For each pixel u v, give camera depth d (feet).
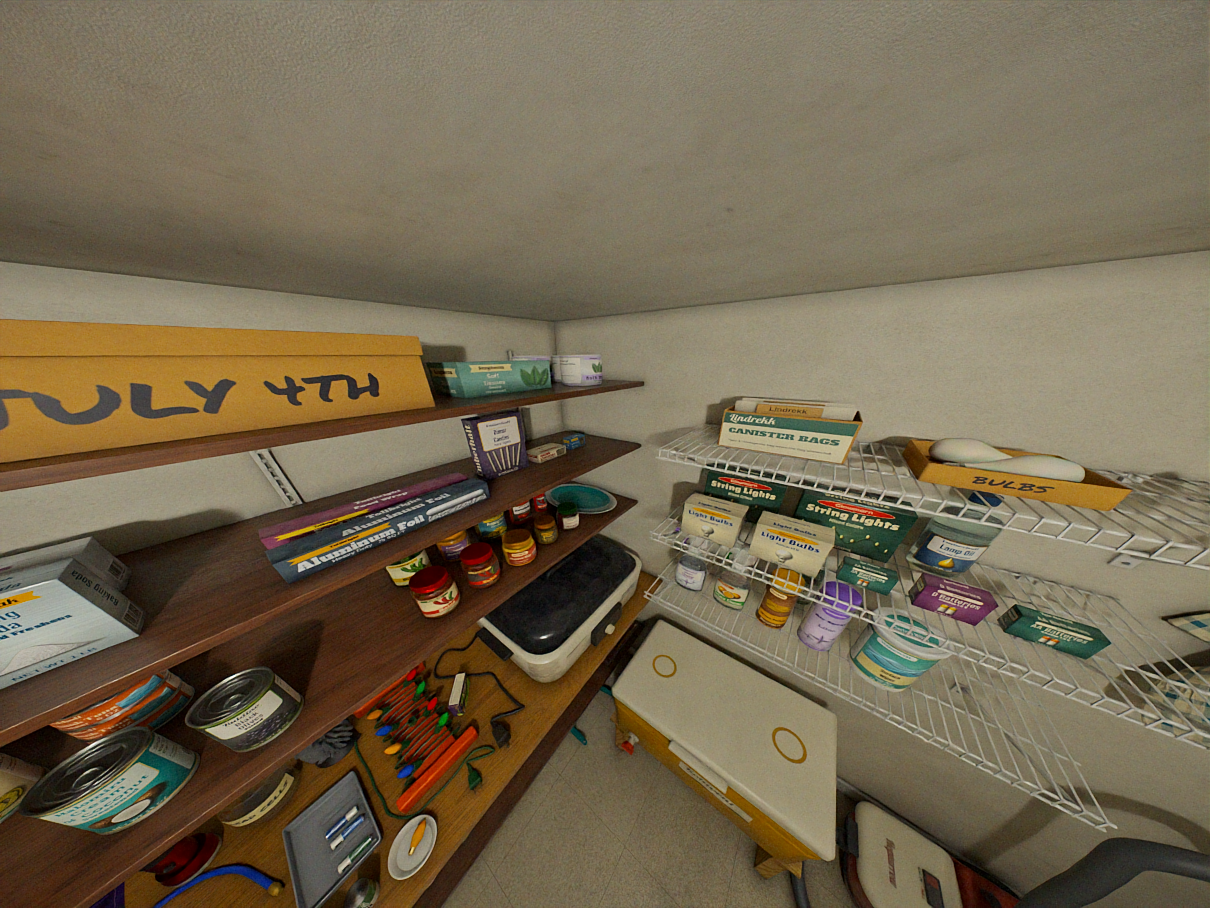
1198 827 1.888
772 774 2.501
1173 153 0.584
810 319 1.956
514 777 3.017
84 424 0.798
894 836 2.950
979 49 0.378
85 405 0.791
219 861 1.789
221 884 1.710
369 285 1.534
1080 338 1.407
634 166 0.601
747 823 2.629
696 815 3.460
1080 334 1.402
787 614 2.236
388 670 1.678
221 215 0.780
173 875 1.664
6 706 0.823
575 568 3.261
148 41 0.355
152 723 1.408
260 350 0.992
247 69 0.391
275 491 1.882
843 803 3.537
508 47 0.368
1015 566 1.876
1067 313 1.399
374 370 1.265
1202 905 2.044
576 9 0.328
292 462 1.904
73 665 0.932
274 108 0.452
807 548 1.796
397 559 1.461
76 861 1.048
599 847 3.243
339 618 2.020
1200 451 1.349
